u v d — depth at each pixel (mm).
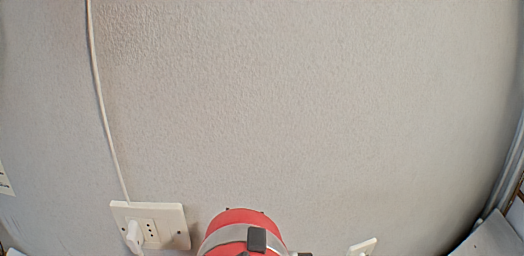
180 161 238
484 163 477
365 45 228
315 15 205
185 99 212
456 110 316
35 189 201
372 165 307
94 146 206
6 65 124
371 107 264
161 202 256
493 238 453
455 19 238
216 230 141
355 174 305
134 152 221
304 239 342
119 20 165
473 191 532
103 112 189
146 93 200
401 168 330
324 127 260
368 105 261
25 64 139
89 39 162
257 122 239
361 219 359
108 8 158
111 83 186
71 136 192
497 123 412
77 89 176
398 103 272
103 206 241
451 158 376
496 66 310
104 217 248
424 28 234
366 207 347
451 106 307
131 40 176
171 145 228
